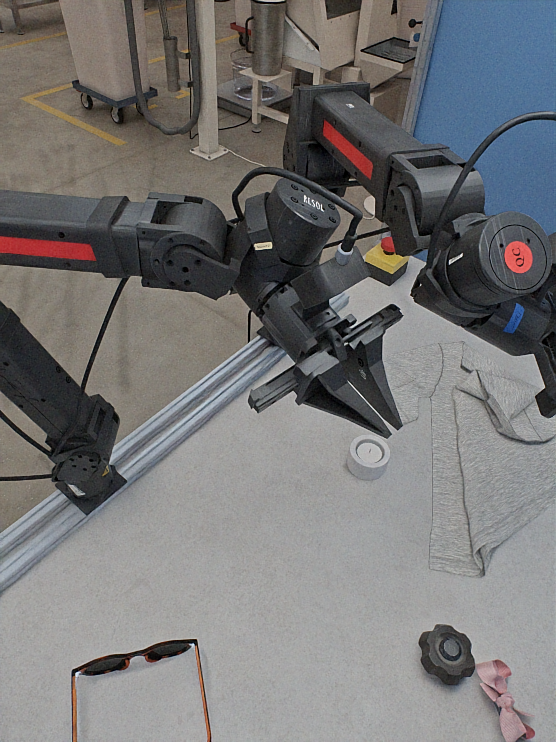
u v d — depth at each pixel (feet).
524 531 2.539
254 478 2.668
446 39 3.101
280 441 2.828
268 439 2.833
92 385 6.243
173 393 6.217
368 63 9.478
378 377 1.532
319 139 2.039
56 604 2.215
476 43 3.015
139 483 2.618
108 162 9.951
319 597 2.285
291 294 1.548
